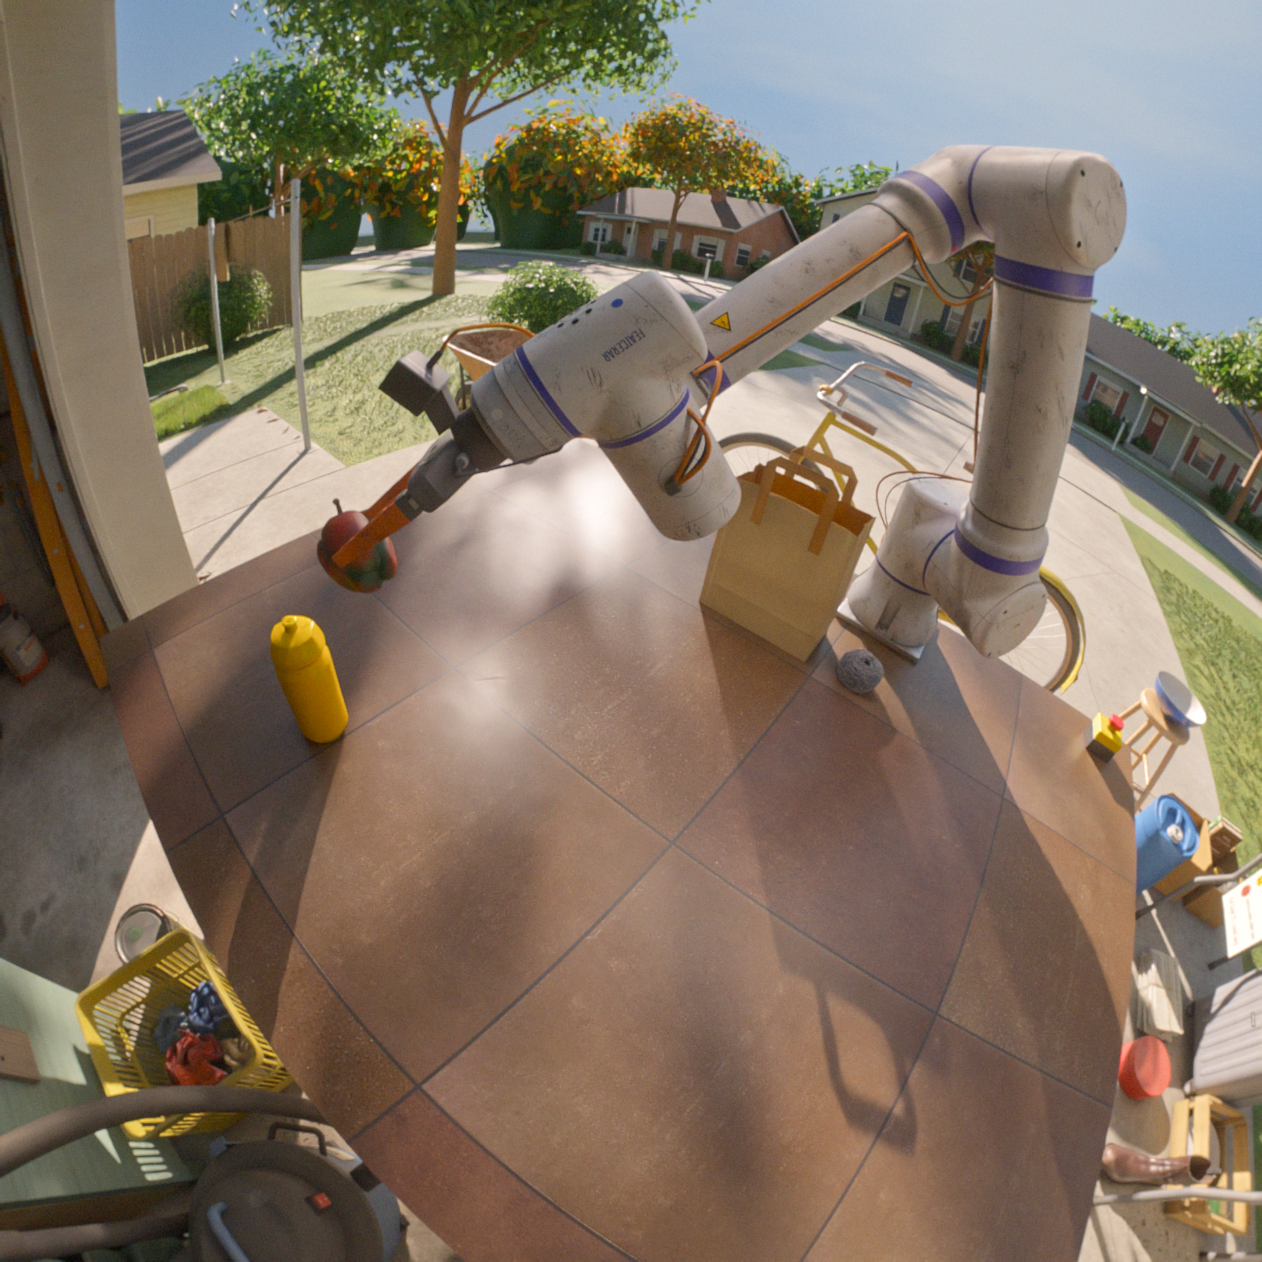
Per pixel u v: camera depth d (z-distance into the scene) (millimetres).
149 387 3952
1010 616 695
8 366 703
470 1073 378
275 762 598
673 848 610
